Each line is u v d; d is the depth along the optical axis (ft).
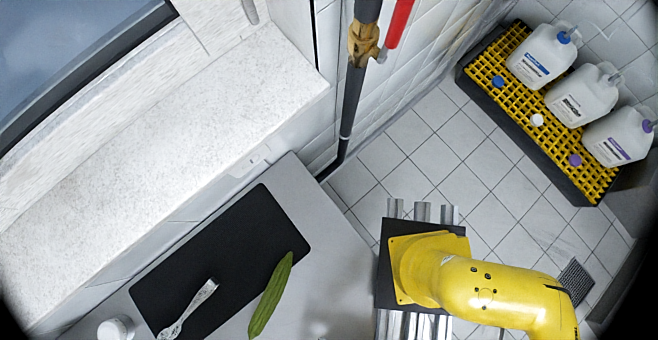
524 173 5.129
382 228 2.119
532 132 4.864
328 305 2.088
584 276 4.513
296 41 1.635
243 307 2.096
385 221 2.133
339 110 2.561
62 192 1.496
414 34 2.343
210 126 1.571
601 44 4.477
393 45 1.037
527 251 4.733
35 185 1.319
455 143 5.358
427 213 2.153
